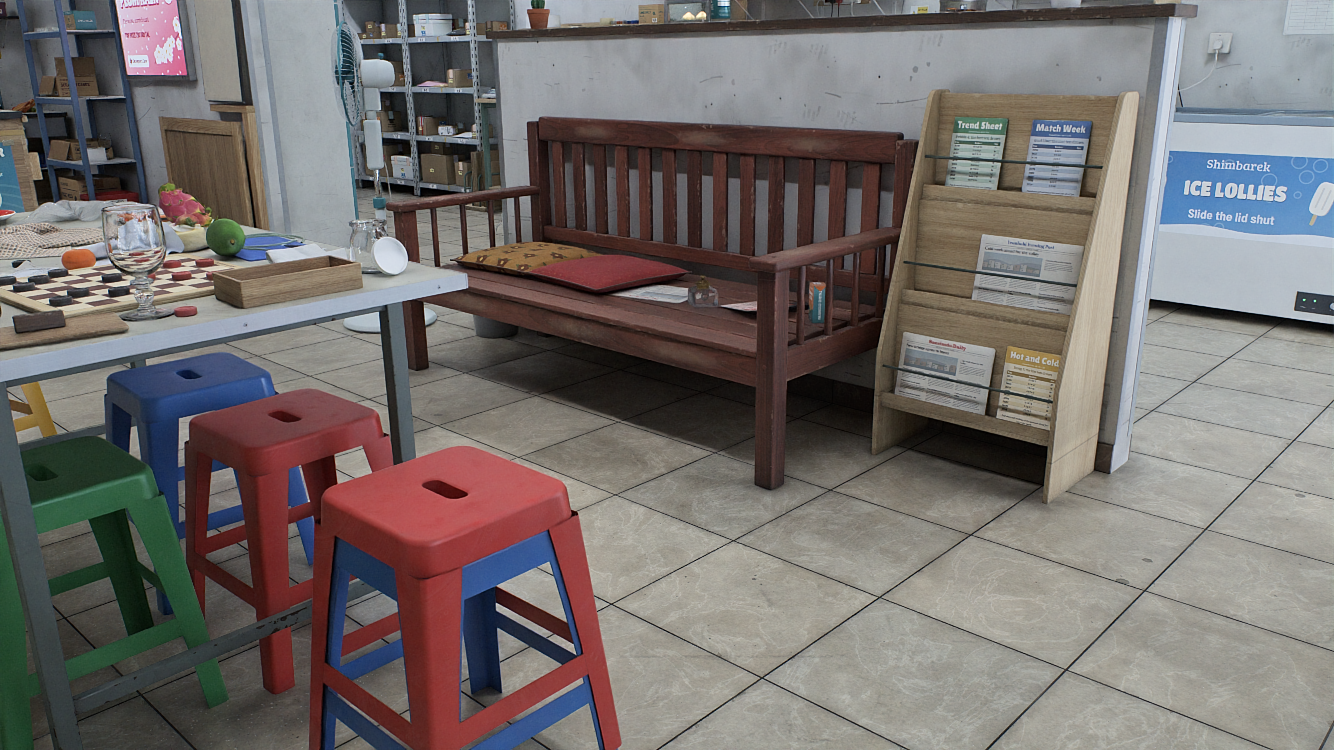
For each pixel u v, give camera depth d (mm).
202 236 2037
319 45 5530
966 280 2800
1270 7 4518
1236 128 4158
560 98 3968
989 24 2754
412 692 1384
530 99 4089
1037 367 2621
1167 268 4461
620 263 3457
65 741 1540
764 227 3430
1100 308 2614
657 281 3419
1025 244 2657
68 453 1795
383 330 1821
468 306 3489
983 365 2722
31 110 7036
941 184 2873
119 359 1494
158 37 5759
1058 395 2529
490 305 3402
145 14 5808
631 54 3664
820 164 3222
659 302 3186
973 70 2814
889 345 2882
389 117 8865
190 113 5783
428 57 8779
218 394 2162
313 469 2216
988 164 2742
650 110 3662
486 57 8253
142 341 1415
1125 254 2647
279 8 5335
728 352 2722
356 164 9191
